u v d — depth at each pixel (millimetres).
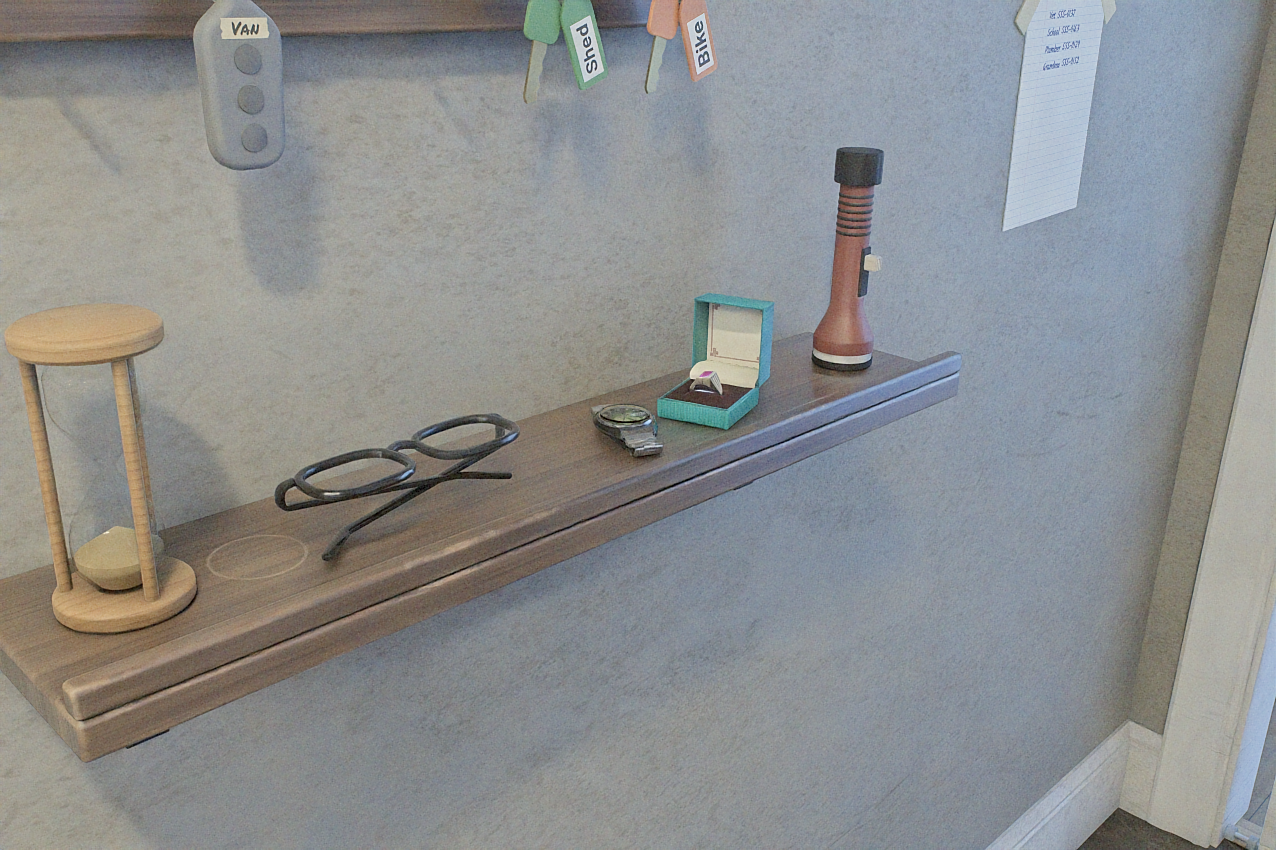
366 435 651
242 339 584
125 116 517
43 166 499
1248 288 1493
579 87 630
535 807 842
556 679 820
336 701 688
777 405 758
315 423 626
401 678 718
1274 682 1687
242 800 660
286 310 596
